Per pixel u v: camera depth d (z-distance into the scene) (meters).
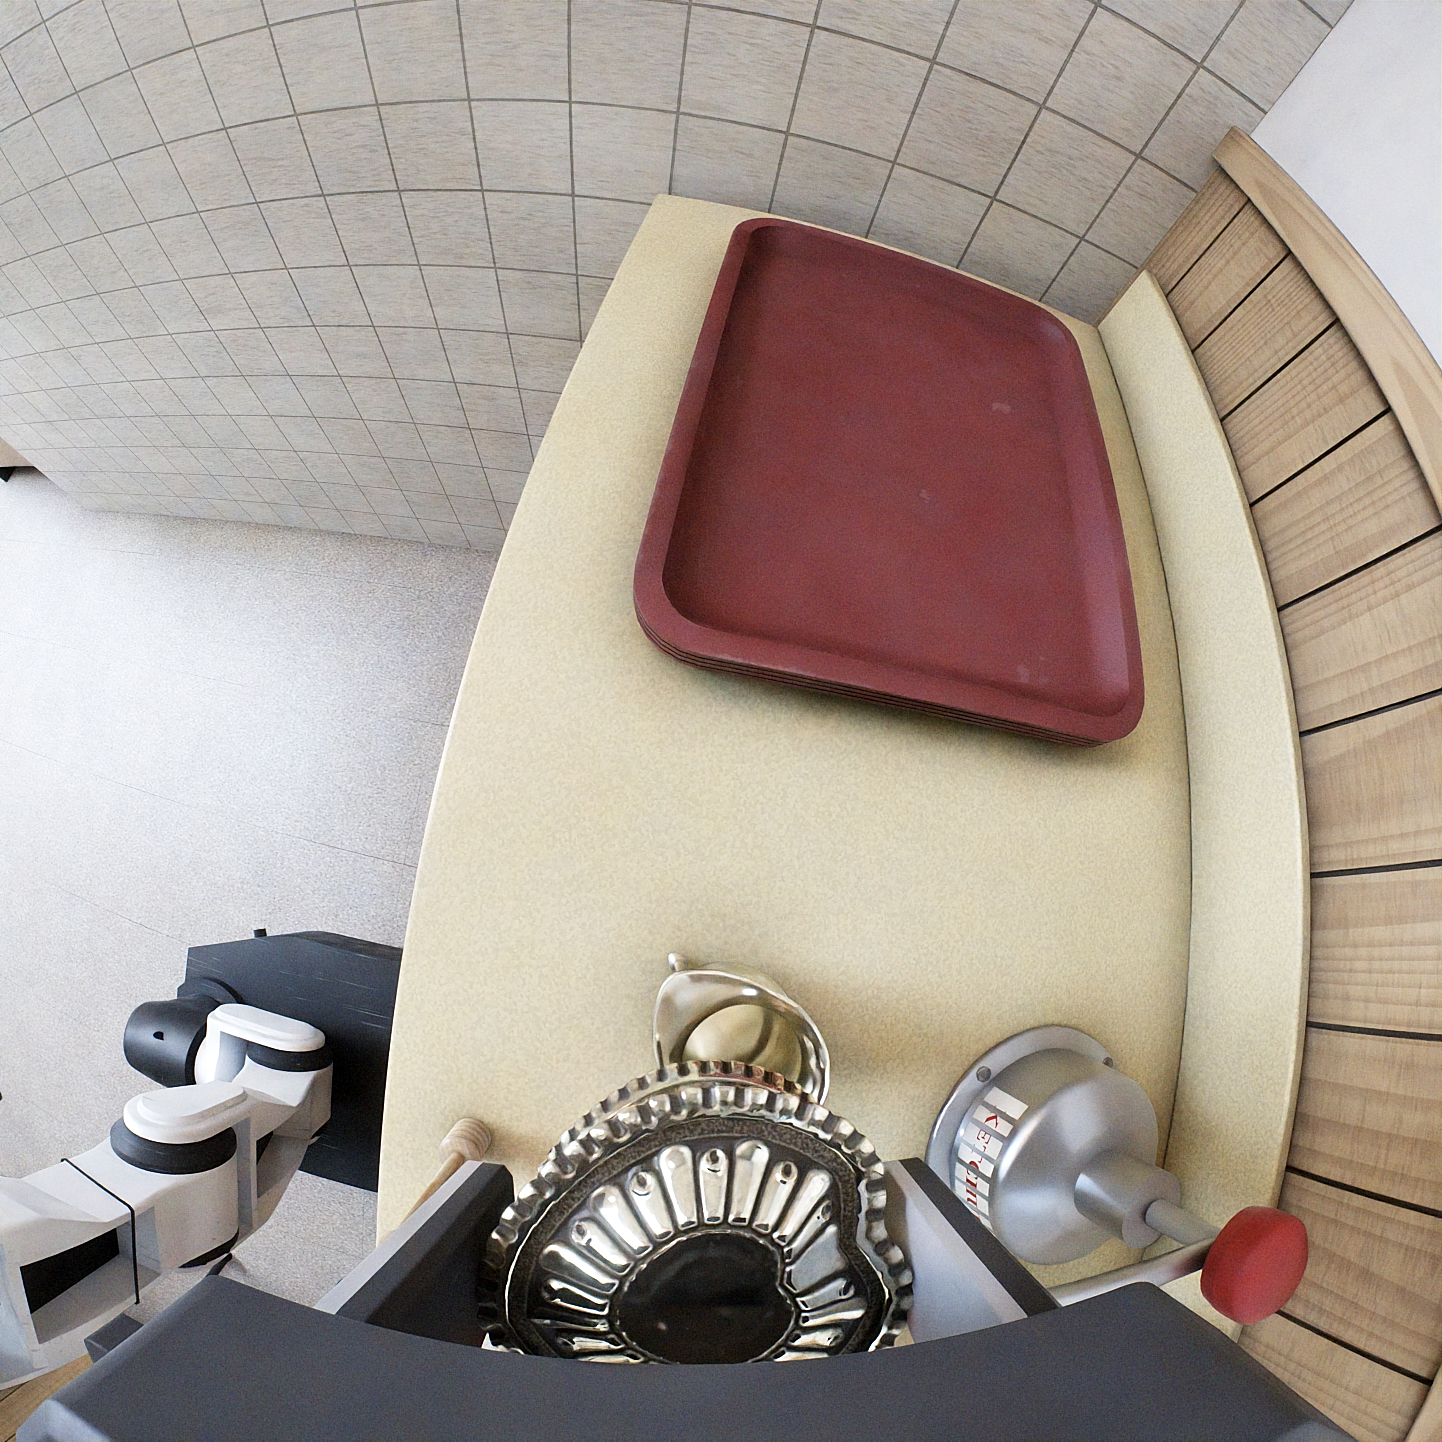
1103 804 0.339
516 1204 0.067
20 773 0.902
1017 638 0.335
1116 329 0.465
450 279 0.579
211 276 0.513
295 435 0.872
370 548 1.223
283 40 0.252
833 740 0.320
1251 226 0.290
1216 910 0.308
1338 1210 0.162
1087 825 0.333
